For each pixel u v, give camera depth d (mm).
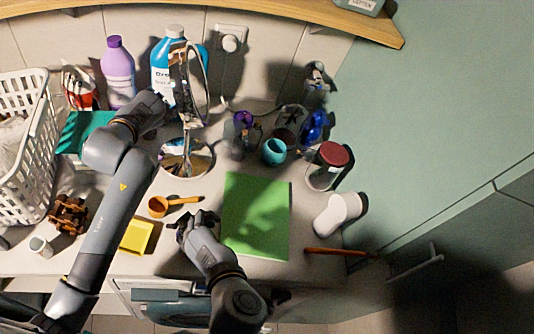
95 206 696
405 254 534
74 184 705
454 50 283
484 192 299
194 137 751
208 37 595
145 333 1544
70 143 568
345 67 604
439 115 353
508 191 271
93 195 701
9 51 580
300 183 742
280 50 615
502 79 223
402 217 487
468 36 249
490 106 255
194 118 491
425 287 756
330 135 738
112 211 455
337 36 543
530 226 336
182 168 711
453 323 744
